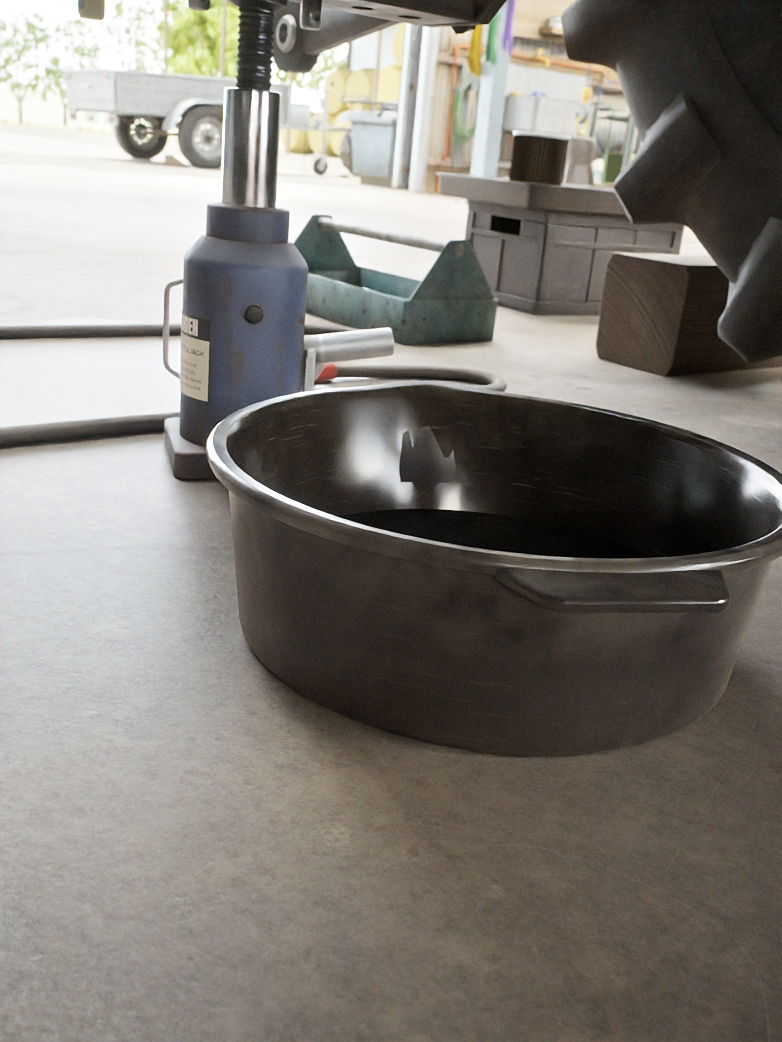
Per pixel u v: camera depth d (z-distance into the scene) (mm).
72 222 3337
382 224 4615
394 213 5560
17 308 1734
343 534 513
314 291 1925
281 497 545
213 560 778
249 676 615
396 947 415
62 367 1346
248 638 639
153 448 1039
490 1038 376
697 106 1344
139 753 528
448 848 478
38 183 5234
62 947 399
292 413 756
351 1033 373
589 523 826
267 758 535
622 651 533
